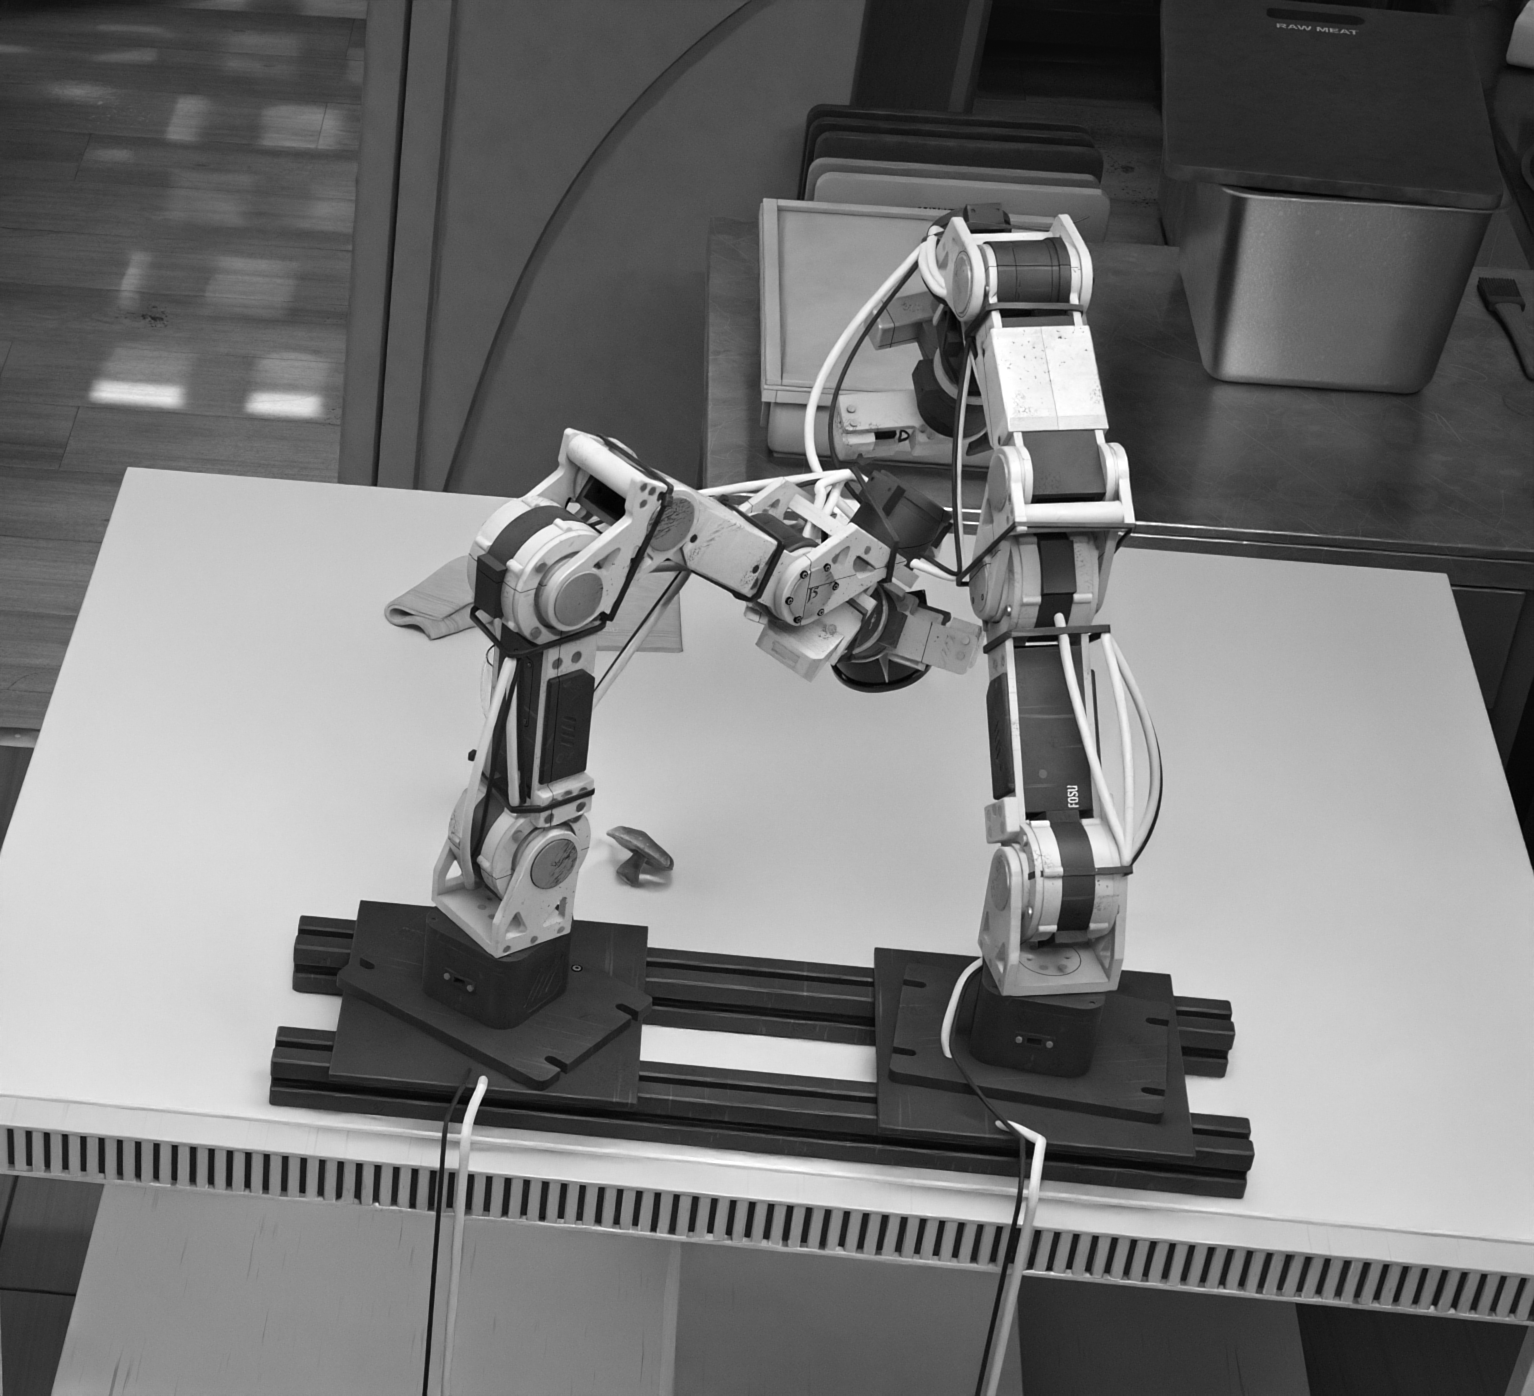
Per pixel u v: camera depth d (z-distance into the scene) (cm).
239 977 244.7
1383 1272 224.7
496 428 420.5
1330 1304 226.5
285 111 591.8
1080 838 221.9
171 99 594.9
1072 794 224.2
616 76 386.1
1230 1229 225.6
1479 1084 237.9
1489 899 255.6
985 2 436.8
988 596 224.0
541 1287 319.3
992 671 227.4
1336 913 253.7
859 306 319.6
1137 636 284.5
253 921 250.1
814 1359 285.5
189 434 498.5
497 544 212.9
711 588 289.2
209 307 531.3
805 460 312.5
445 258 407.9
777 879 255.7
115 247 547.6
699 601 287.5
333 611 285.0
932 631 237.7
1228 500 308.2
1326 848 260.4
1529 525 305.7
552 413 416.2
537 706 218.8
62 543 472.8
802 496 229.0
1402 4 430.0
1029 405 220.7
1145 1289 320.8
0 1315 348.9
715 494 231.2
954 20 432.0
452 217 404.4
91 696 273.8
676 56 381.9
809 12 374.8
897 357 311.5
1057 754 224.3
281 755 267.6
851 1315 289.9
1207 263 325.5
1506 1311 225.0
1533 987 247.0
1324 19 343.2
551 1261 322.2
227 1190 232.9
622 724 272.2
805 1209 227.5
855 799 264.4
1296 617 287.4
